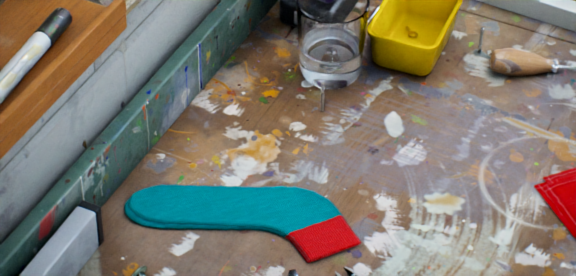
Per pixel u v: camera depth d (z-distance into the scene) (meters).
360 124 1.667
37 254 1.436
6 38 1.215
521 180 1.595
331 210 1.549
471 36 1.795
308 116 1.678
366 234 1.531
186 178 1.596
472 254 1.508
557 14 1.803
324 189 1.584
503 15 1.829
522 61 1.719
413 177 1.599
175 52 1.655
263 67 1.746
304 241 1.513
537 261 1.500
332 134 1.654
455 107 1.691
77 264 1.477
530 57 1.724
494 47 1.779
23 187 1.453
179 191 1.570
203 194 1.567
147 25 1.605
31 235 1.433
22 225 1.439
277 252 1.510
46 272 1.419
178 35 1.680
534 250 1.512
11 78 1.153
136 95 1.596
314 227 1.529
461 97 1.705
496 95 1.708
